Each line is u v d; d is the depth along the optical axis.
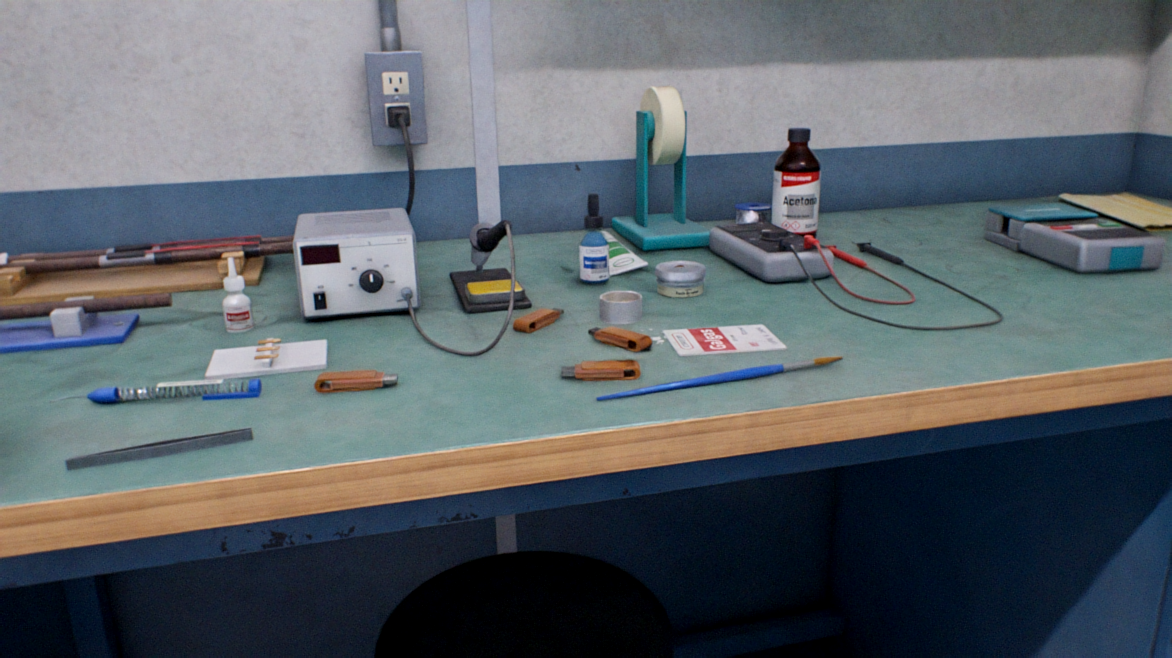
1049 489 1.103
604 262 1.046
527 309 0.969
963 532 1.275
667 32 1.308
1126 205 1.426
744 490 1.574
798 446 0.721
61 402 0.741
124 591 1.342
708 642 1.571
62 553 0.643
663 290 1.004
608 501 1.510
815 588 1.679
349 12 1.193
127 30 1.134
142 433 0.680
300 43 1.189
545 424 0.683
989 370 0.773
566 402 0.723
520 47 1.262
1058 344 0.833
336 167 1.246
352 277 0.926
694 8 1.308
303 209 1.250
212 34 1.159
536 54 1.270
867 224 1.358
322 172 1.243
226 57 1.171
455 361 0.818
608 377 0.764
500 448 0.654
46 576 0.645
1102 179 1.577
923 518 1.366
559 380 0.769
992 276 1.063
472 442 0.655
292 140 1.221
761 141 1.395
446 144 1.274
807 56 1.374
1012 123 1.499
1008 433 0.834
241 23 1.164
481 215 1.314
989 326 0.887
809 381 0.756
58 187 1.165
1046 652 1.136
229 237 1.235
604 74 1.303
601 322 0.921
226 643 1.408
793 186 1.222
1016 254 1.163
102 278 1.088
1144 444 0.960
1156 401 0.870
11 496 0.589
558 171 1.326
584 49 1.285
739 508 1.582
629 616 1.016
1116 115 1.547
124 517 0.599
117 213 1.191
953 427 0.816
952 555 1.305
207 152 1.198
